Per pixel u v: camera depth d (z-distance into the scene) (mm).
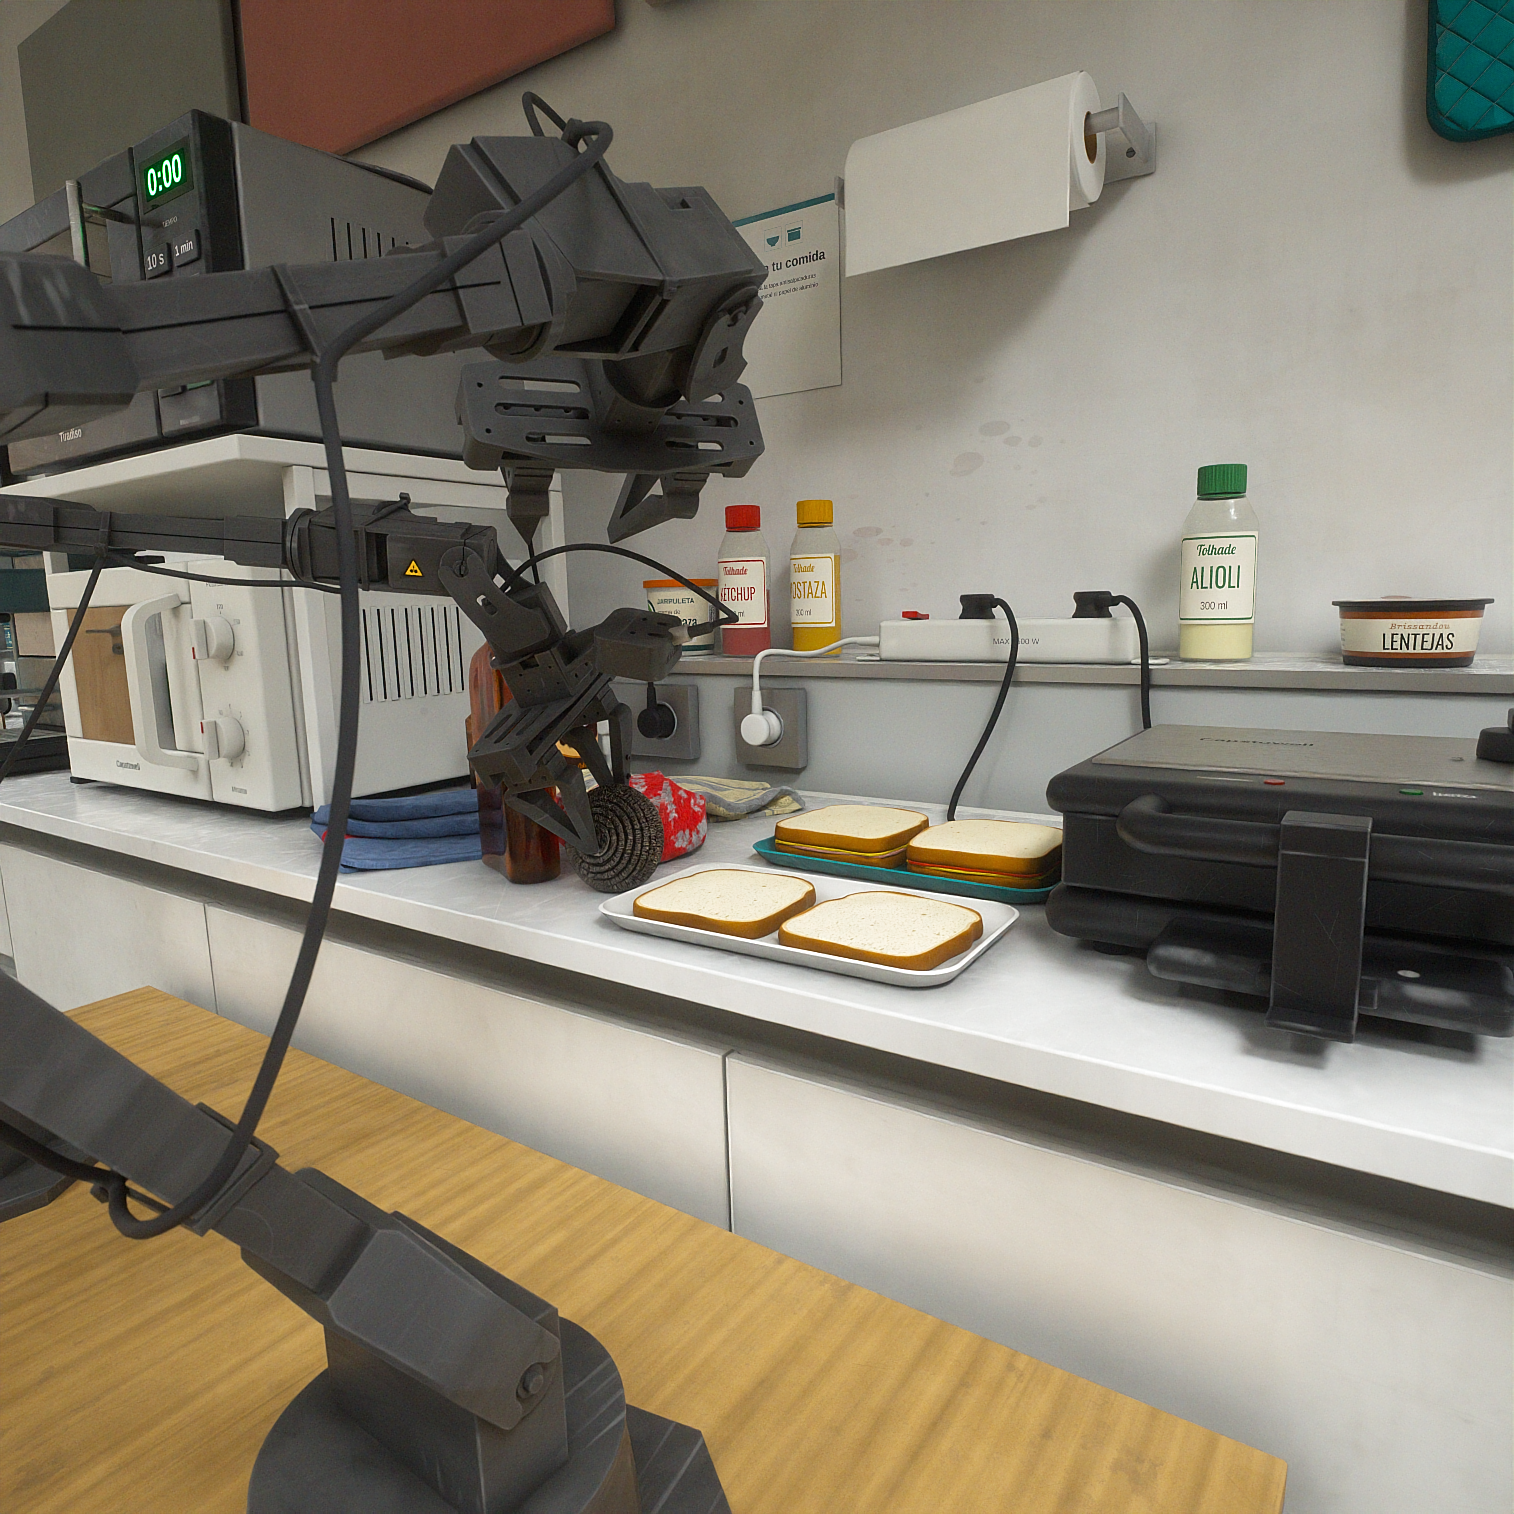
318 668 917
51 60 1975
